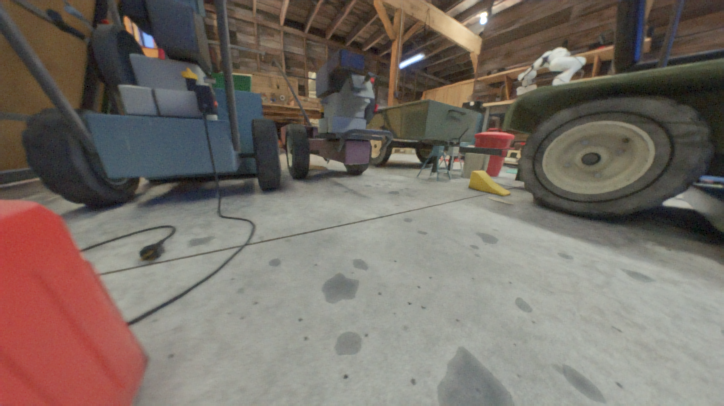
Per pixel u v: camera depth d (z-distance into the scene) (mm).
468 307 266
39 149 413
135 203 613
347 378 178
